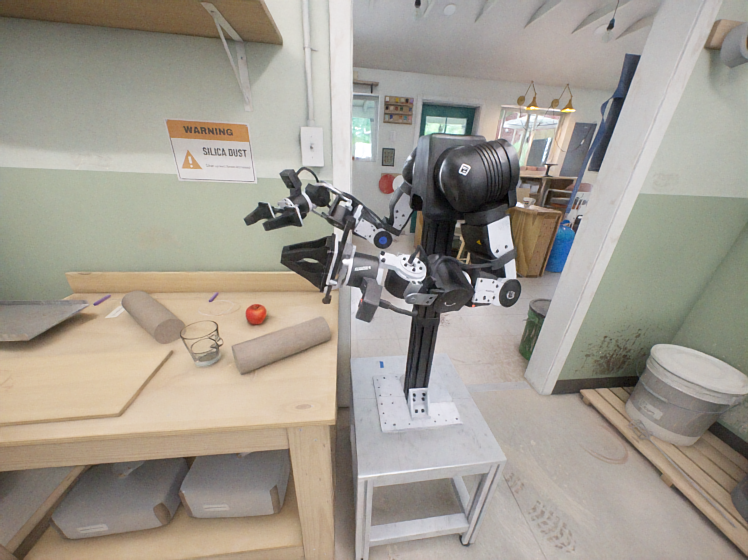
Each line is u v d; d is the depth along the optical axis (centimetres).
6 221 88.6
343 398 138.5
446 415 82.8
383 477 67.8
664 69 94.3
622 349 148.6
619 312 136.7
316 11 75.5
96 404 54.5
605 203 115.9
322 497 69.4
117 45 73.8
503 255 48.0
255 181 91.8
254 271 105.6
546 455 122.9
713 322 133.3
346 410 139.9
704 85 95.4
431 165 53.1
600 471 117.4
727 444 128.4
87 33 72.1
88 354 67.6
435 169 52.7
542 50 345.8
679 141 102.9
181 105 80.9
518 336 209.2
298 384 63.4
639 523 100.6
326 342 78.4
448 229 63.3
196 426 52.5
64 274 97.9
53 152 82.2
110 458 55.1
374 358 106.8
